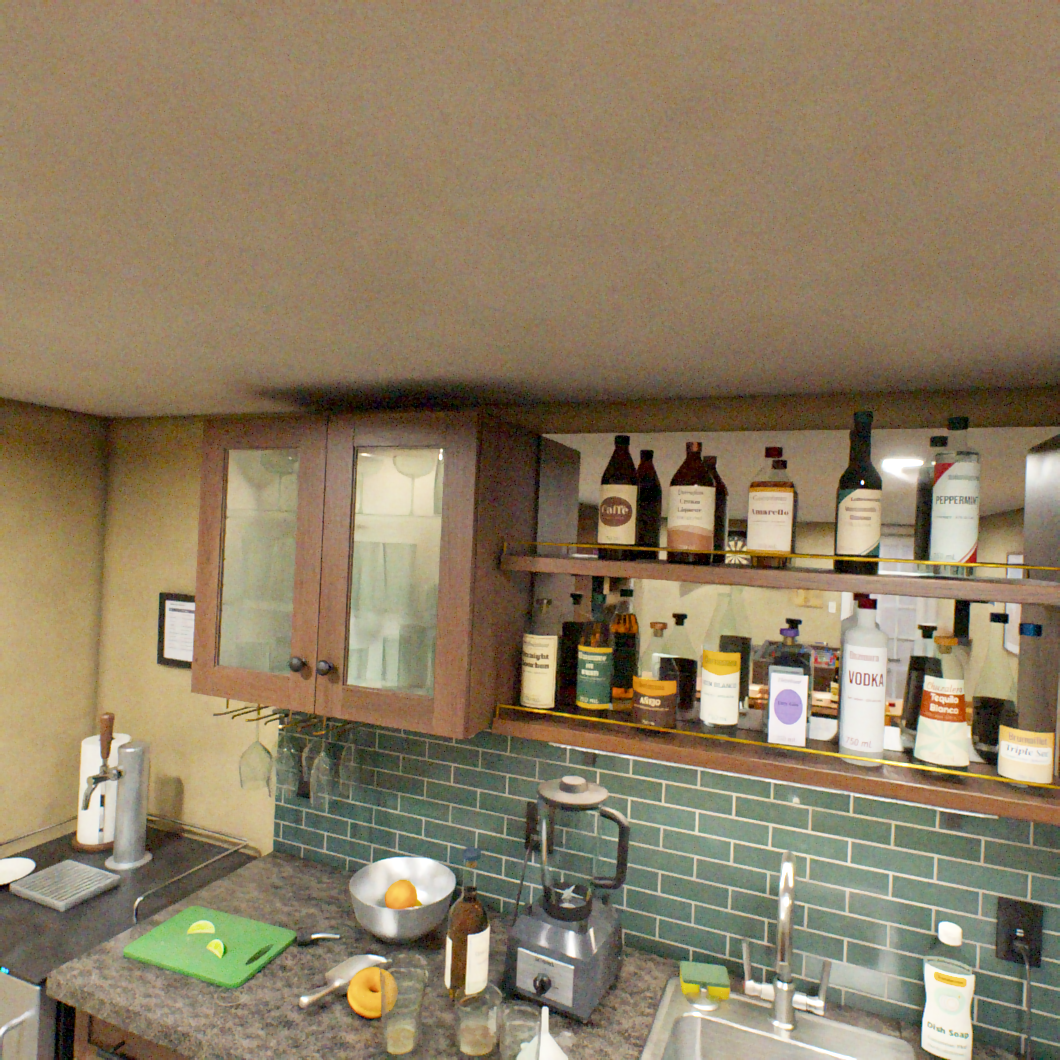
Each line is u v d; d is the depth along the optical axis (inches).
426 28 17.85
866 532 50.81
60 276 37.61
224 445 65.23
